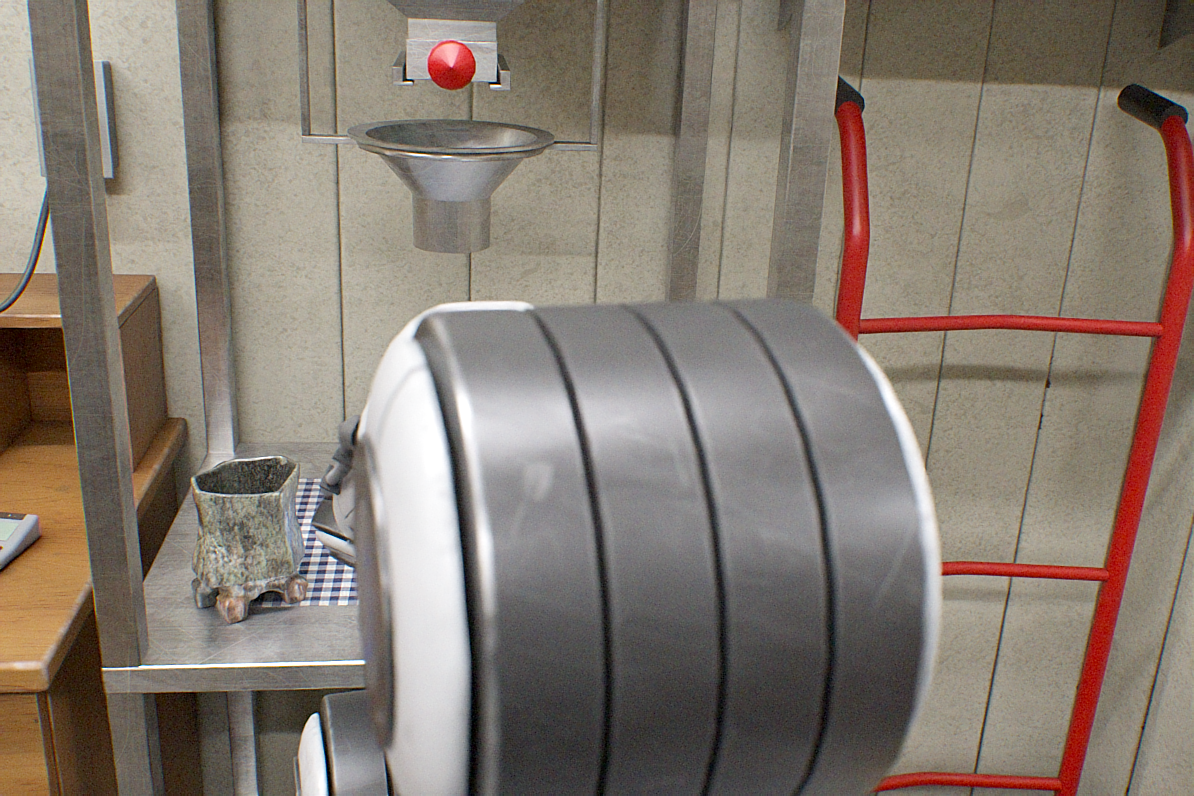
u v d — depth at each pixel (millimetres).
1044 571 1319
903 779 1413
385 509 214
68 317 817
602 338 223
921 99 1311
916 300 1393
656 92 1272
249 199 1257
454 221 1004
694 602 200
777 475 210
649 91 1271
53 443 1235
